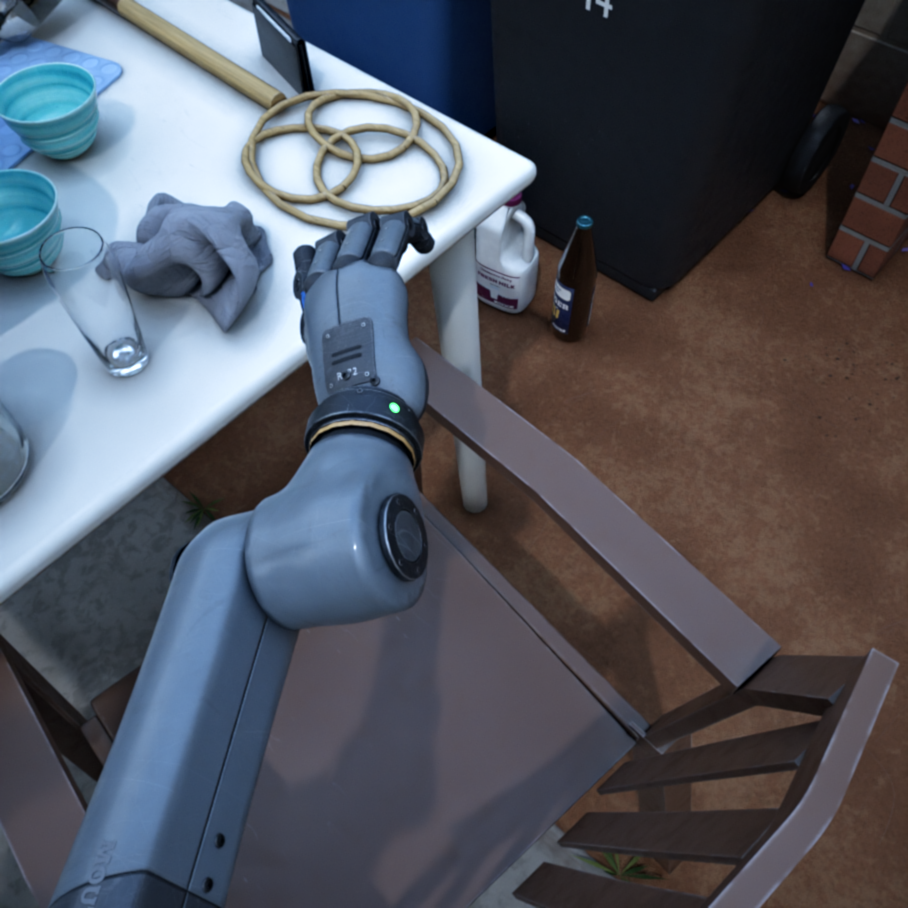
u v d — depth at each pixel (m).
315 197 0.897
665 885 1.192
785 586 1.442
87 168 0.939
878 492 1.543
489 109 2.012
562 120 1.619
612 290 1.828
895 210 1.697
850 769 0.455
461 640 0.941
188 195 0.912
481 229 1.647
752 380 1.689
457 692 0.911
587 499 0.765
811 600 1.428
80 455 0.727
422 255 0.865
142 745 0.363
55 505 0.700
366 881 0.816
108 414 0.751
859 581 1.446
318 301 0.510
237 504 1.541
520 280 1.707
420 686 0.913
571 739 0.890
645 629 1.402
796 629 1.400
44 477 0.715
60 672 1.366
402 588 0.418
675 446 1.603
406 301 0.503
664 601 0.706
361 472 0.421
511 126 1.725
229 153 0.951
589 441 1.611
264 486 1.562
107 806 0.349
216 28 1.092
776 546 1.484
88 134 0.919
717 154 1.490
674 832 0.620
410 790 0.859
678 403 1.659
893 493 1.542
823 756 0.459
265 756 0.872
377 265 0.504
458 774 0.869
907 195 1.661
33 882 0.597
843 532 1.498
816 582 1.446
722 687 0.750
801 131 1.842
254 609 0.423
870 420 1.632
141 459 0.725
